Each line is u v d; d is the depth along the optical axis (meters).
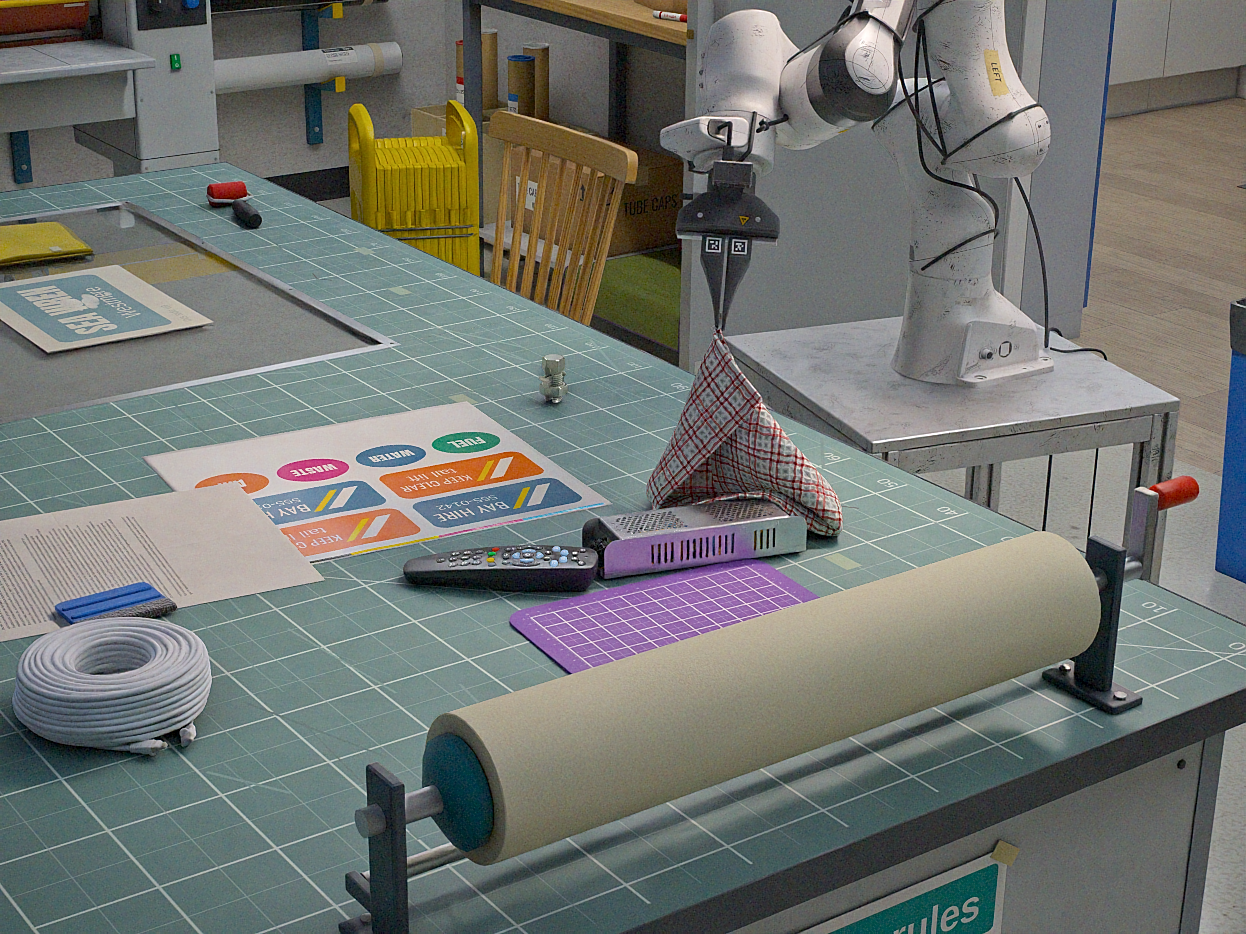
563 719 1.553
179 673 1.843
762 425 2.264
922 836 1.760
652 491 2.334
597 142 4.005
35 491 2.379
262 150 6.984
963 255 2.801
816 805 1.766
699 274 4.754
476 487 2.406
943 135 2.747
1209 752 2.061
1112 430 2.782
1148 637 2.070
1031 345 2.897
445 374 2.769
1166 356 5.734
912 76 4.916
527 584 2.141
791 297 4.926
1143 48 8.454
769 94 2.319
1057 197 5.652
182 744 1.833
